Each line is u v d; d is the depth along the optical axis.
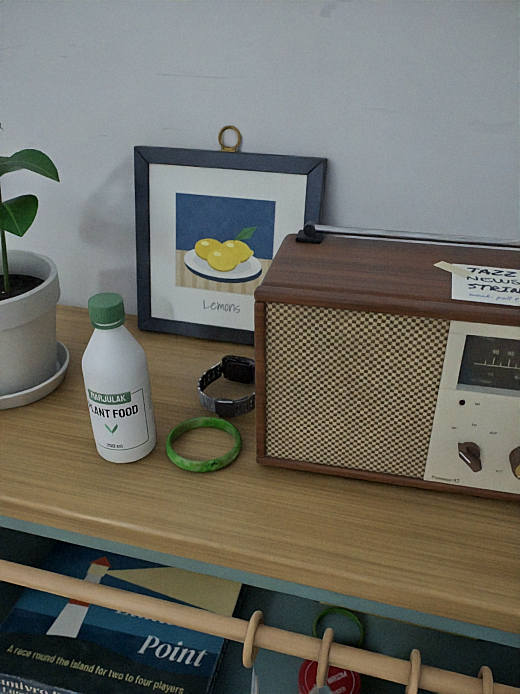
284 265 0.505
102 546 0.557
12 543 0.852
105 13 0.645
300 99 0.636
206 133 0.680
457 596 0.449
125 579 0.865
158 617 0.497
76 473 0.558
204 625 0.488
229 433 0.601
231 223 0.692
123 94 0.683
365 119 0.628
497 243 0.514
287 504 0.525
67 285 0.837
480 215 0.645
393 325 0.461
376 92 0.613
